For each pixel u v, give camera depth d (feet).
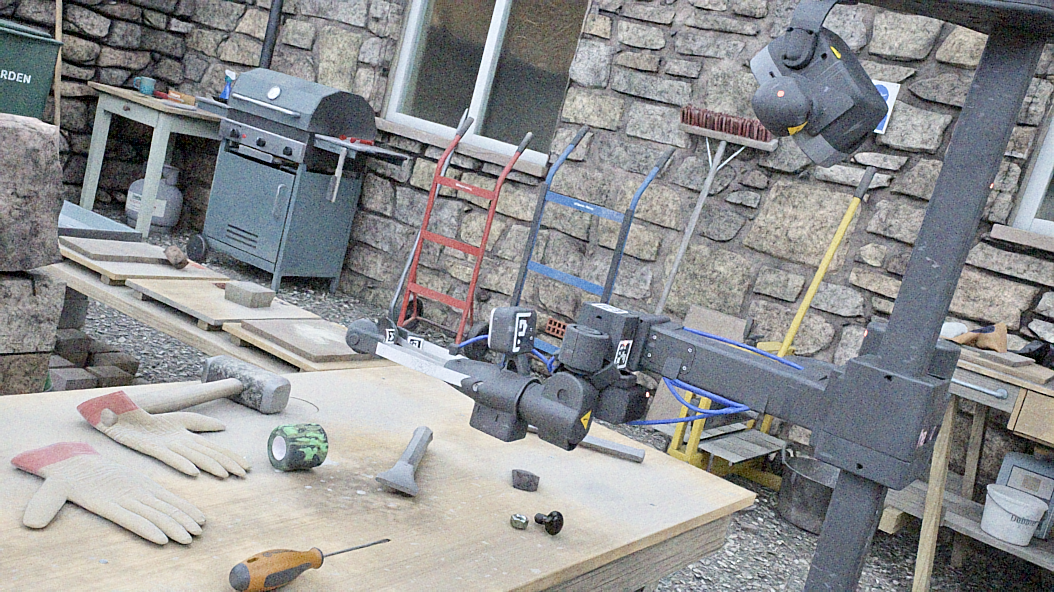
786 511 13.144
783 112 2.812
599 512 4.420
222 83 21.788
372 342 3.798
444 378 3.641
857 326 14.650
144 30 21.710
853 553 3.144
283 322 9.479
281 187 18.084
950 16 2.951
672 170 16.209
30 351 5.774
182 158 22.445
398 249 19.181
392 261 19.263
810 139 2.929
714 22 15.785
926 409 2.987
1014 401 11.043
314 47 20.447
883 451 3.037
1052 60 13.401
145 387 4.520
